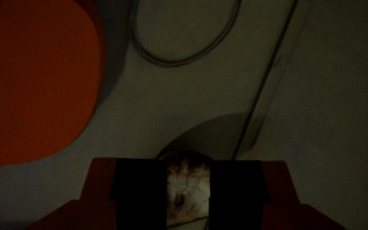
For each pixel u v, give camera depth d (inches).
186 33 10.05
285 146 12.46
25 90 8.33
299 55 11.74
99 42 8.34
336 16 10.79
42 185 10.64
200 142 12.33
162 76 10.42
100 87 9.00
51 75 8.35
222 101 11.81
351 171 10.97
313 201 11.95
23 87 8.28
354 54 10.55
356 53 10.50
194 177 11.15
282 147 12.55
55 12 7.71
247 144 13.32
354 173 10.91
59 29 7.91
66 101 8.78
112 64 9.62
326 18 11.01
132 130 10.95
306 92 11.71
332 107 11.16
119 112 10.45
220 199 3.68
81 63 8.43
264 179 3.91
